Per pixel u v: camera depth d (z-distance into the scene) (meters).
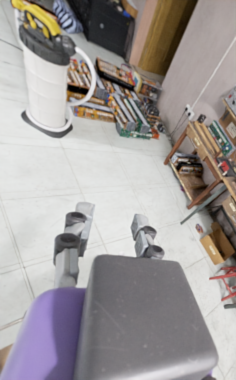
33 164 1.346
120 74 1.995
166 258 1.674
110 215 1.532
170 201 2.048
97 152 1.746
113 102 1.895
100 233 1.414
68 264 0.084
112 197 1.622
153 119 2.378
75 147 1.625
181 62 2.219
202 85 2.094
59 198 1.348
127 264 0.053
